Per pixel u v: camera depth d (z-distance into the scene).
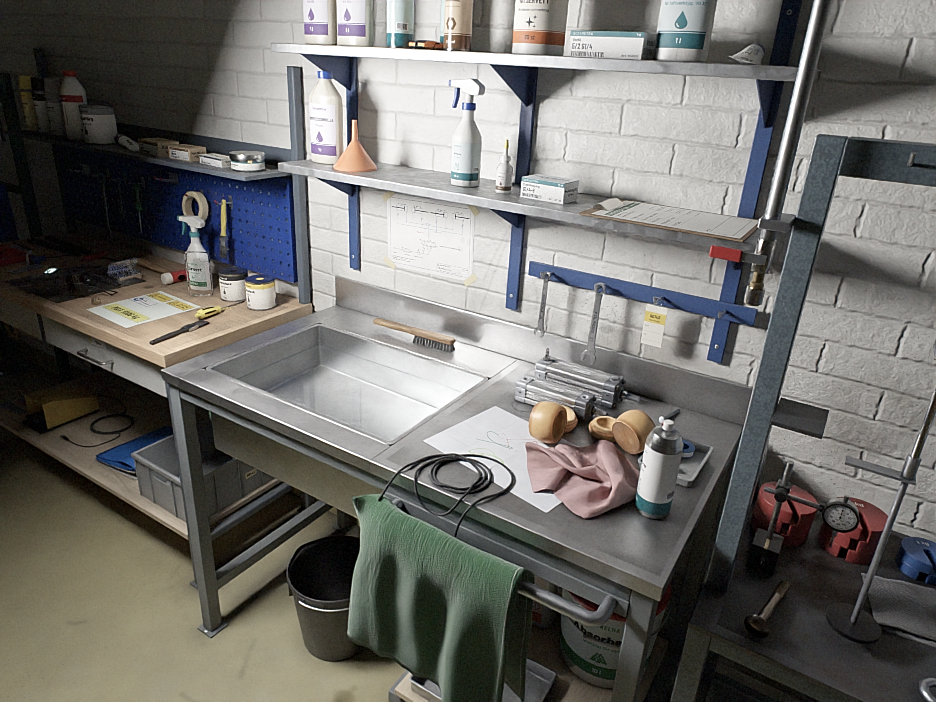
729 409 1.559
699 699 1.667
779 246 1.406
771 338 1.029
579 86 1.531
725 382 1.544
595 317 1.621
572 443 1.440
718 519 1.679
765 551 1.251
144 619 2.028
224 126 2.213
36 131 2.572
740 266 1.446
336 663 1.918
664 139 1.465
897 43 1.196
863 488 1.466
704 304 1.506
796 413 1.065
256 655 1.928
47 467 2.723
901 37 1.191
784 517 1.319
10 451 2.814
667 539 1.159
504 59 1.351
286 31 1.946
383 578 1.289
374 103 1.856
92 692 1.790
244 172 1.973
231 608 2.086
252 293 2.111
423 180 1.651
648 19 1.407
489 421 1.508
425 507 1.264
